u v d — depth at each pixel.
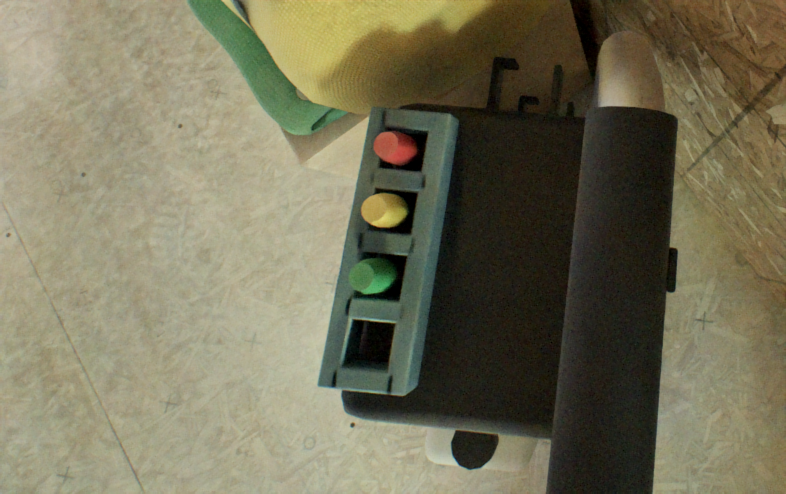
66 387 1.039
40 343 1.057
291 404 1.030
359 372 0.391
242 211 1.110
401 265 0.433
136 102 1.162
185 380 1.040
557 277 0.430
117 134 1.147
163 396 1.034
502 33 0.546
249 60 0.640
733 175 0.749
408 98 0.545
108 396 1.034
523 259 0.433
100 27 1.201
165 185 1.123
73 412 1.029
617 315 0.202
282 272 1.083
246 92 1.165
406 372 0.391
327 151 0.668
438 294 0.428
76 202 1.116
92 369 1.046
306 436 1.017
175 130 1.148
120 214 1.110
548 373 0.414
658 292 0.210
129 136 1.146
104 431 1.022
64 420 1.026
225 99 1.162
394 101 0.536
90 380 1.042
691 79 0.639
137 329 1.061
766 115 0.509
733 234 1.018
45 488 1.001
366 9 0.430
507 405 0.410
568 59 0.957
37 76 1.177
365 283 0.387
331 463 1.007
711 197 0.977
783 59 0.410
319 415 1.025
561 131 0.456
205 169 1.129
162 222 1.106
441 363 0.416
